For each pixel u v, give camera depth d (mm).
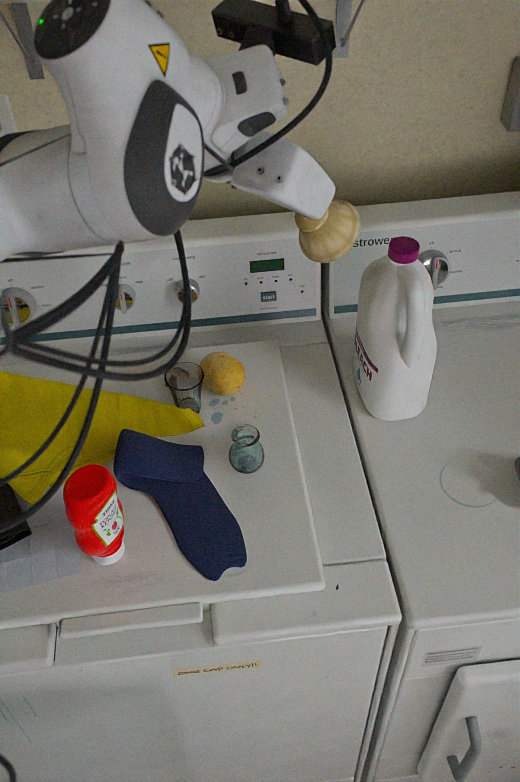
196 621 923
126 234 559
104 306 574
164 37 548
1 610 932
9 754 1120
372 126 1332
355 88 1277
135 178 523
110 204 535
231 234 1232
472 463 1098
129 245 1219
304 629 929
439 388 1204
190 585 948
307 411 1177
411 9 1195
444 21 1215
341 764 1350
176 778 1297
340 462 1105
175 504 1024
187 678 1000
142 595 941
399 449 1119
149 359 546
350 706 1146
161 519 1018
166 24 560
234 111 616
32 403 1168
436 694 1122
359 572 979
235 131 626
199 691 1037
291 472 1068
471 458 1104
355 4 1179
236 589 943
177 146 542
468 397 1189
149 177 526
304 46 650
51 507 1036
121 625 917
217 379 1133
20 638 928
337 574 977
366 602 949
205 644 934
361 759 1346
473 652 1020
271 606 948
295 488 1049
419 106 1315
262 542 989
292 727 1183
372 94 1289
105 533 913
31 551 988
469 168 1419
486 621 945
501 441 1125
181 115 547
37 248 597
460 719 1112
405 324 1065
